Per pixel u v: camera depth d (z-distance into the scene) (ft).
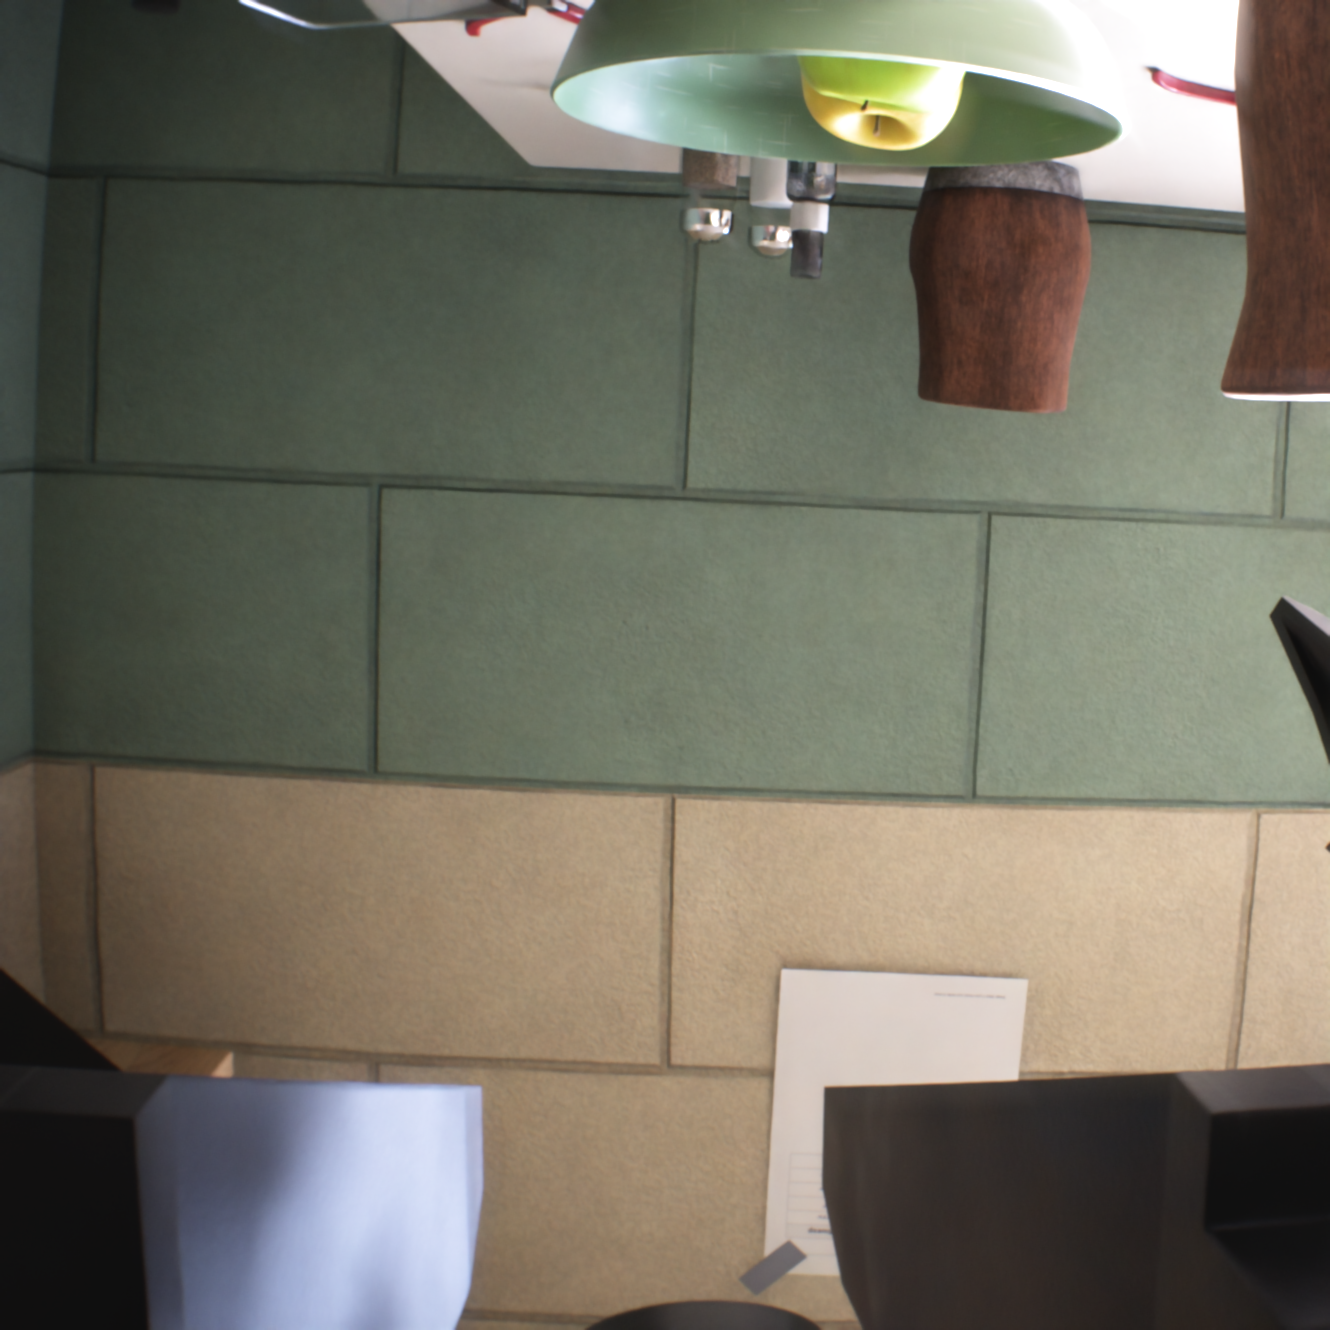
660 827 4.352
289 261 4.130
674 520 4.302
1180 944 4.554
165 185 4.072
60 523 4.094
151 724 4.161
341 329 4.160
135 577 4.131
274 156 4.105
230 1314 0.243
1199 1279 0.239
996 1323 0.322
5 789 3.950
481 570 4.248
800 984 4.400
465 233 4.184
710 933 4.388
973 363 3.678
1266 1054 4.610
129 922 4.186
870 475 4.358
